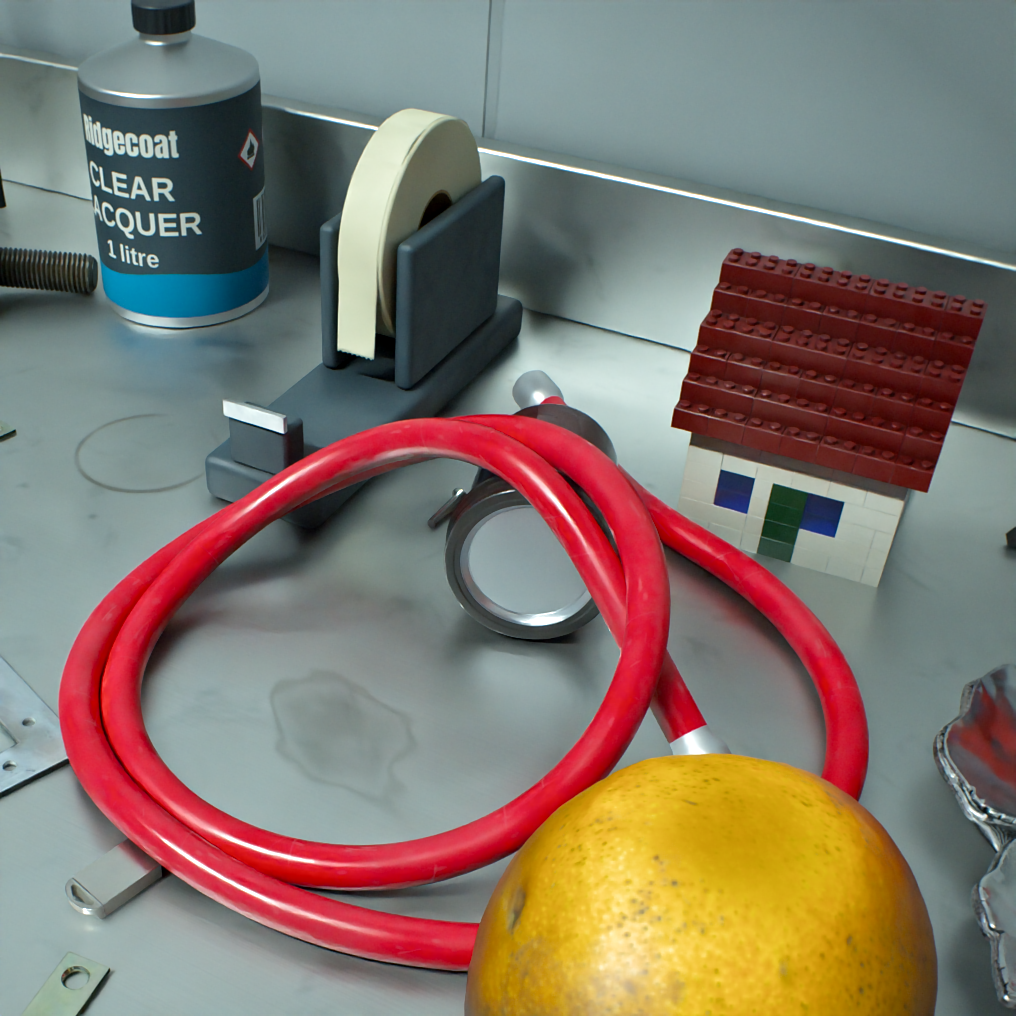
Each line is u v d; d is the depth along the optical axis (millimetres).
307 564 611
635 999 320
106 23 849
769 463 587
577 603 556
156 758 499
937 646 569
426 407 686
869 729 531
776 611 568
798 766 516
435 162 646
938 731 530
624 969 323
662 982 319
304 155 811
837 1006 320
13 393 726
